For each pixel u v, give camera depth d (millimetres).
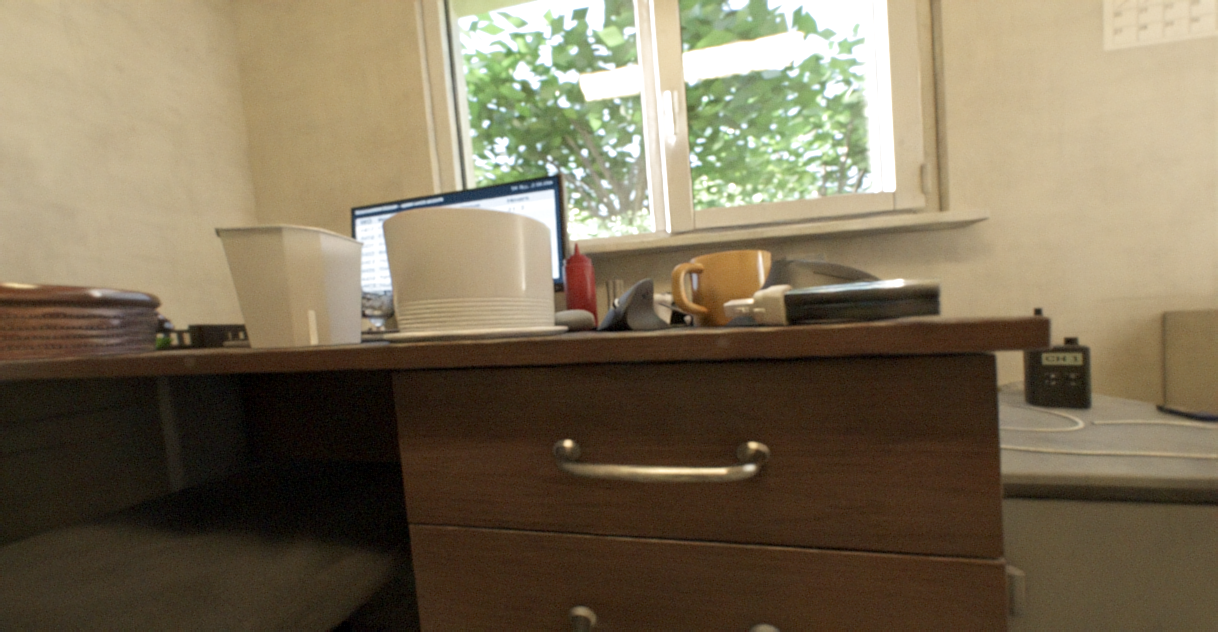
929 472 233
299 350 294
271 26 1102
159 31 959
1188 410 450
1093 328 771
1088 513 318
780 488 251
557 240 759
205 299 1011
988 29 775
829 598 249
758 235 819
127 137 888
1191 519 305
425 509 304
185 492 524
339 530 411
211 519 455
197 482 891
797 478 248
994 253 796
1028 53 764
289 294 340
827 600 249
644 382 264
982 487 228
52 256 768
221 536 411
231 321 1066
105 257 839
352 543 385
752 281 360
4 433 698
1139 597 315
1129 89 737
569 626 286
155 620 284
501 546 293
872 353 217
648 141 944
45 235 761
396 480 549
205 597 306
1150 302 751
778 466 250
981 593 232
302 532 416
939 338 210
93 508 795
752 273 360
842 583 247
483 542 296
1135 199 746
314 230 347
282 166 1124
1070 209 767
